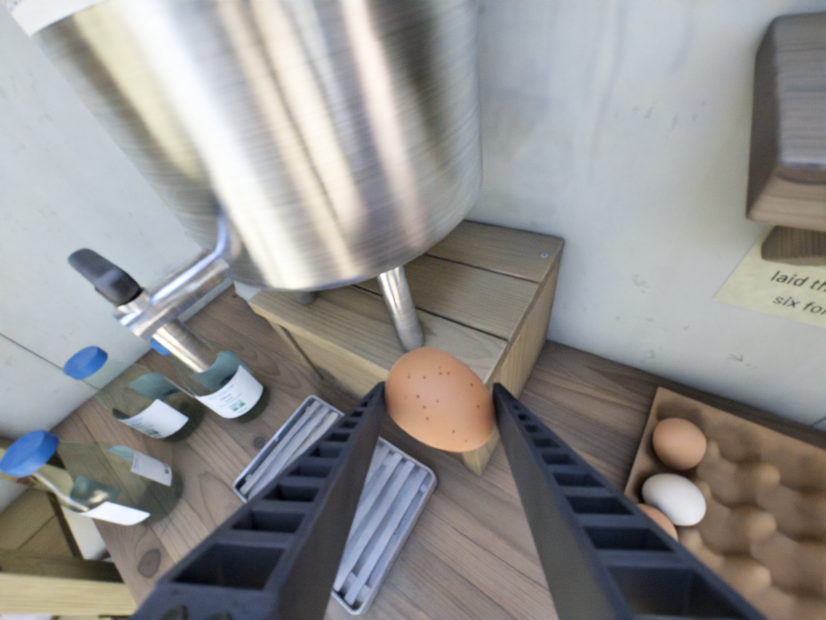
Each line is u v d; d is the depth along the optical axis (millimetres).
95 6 104
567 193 322
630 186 286
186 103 124
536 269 329
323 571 74
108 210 542
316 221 163
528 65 266
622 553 60
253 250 178
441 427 137
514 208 367
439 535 349
